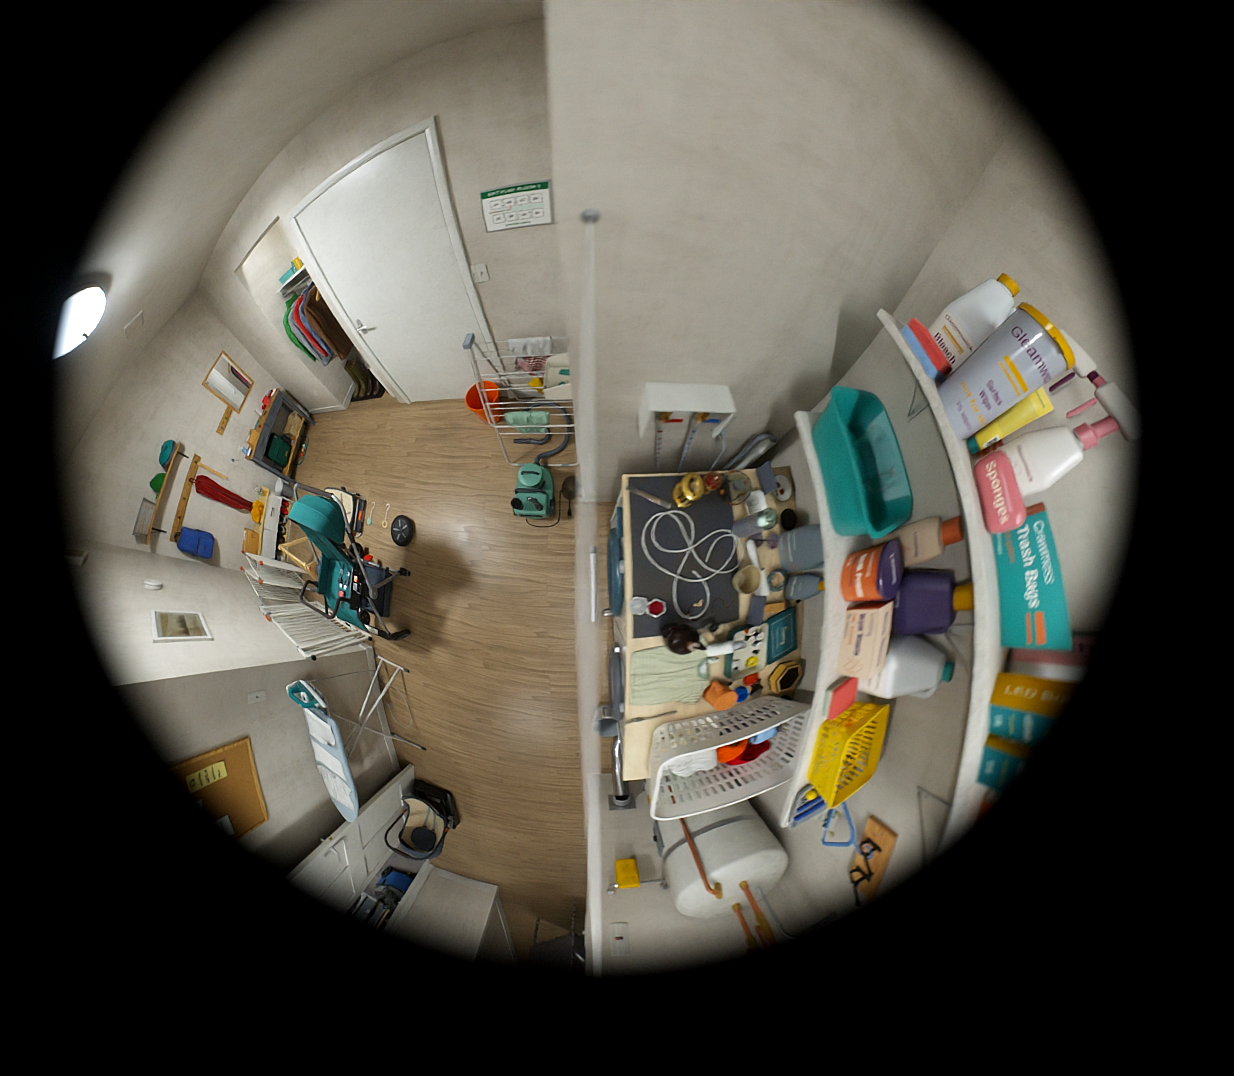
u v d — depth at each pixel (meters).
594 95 0.116
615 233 0.331
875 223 0.157
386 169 0.436
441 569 1.507
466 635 1.294
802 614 0.620
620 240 0.342
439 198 0.699
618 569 0.972
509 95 0.308
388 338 1.422
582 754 0.818
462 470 1.858
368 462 1.852
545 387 0.812
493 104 0.332
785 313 0.431
